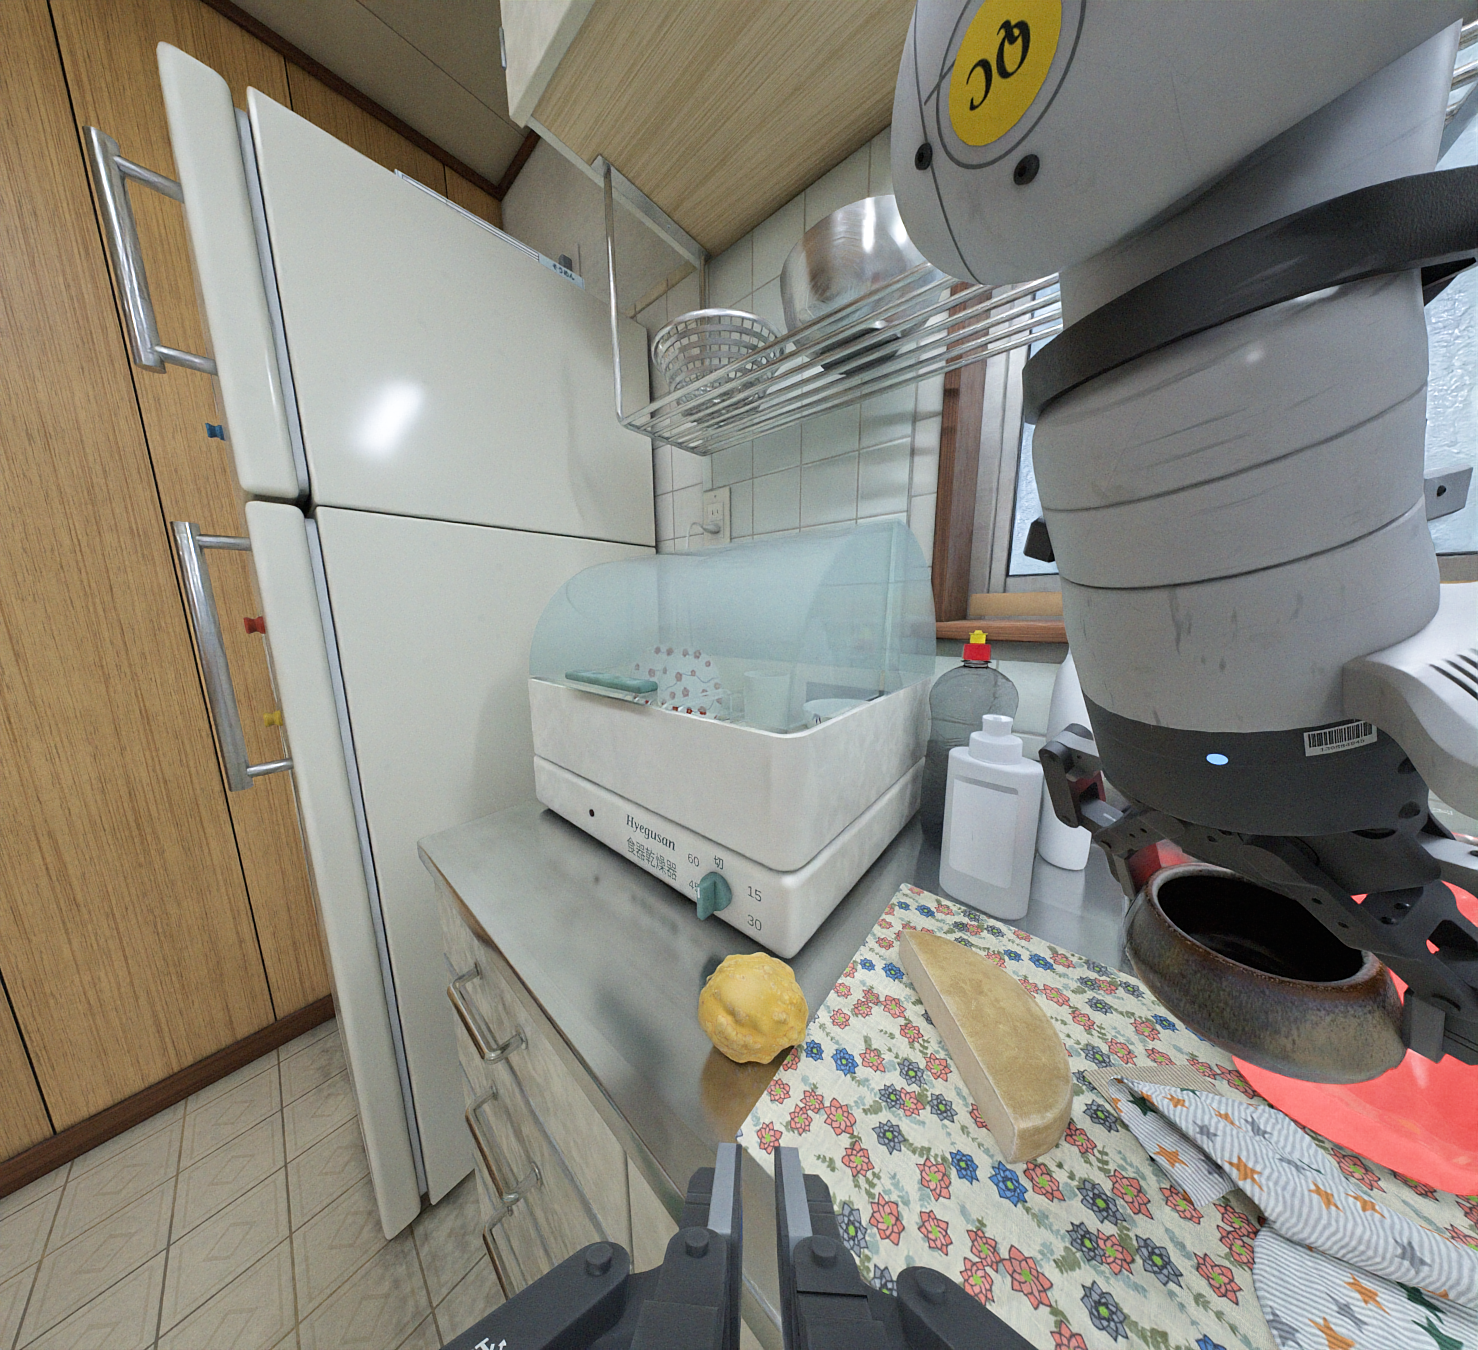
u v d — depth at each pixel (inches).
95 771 33.99
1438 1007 5.37
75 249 31.18
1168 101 2.71
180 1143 35.74
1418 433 3.57
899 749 20.03
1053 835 19.13
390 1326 26.43
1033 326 18.37
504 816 24.76
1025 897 15.92
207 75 18.67
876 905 16.98
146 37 32.51
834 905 15.94
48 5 29.58
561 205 43.66
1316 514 3.73
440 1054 29.99
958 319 17.93
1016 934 15.32
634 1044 11.71
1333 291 3.30
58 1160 34.18
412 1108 29.42
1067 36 2.73
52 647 32.05
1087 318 4.08
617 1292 2.93
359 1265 28.92
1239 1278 7.48
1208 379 3.60
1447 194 3.06
